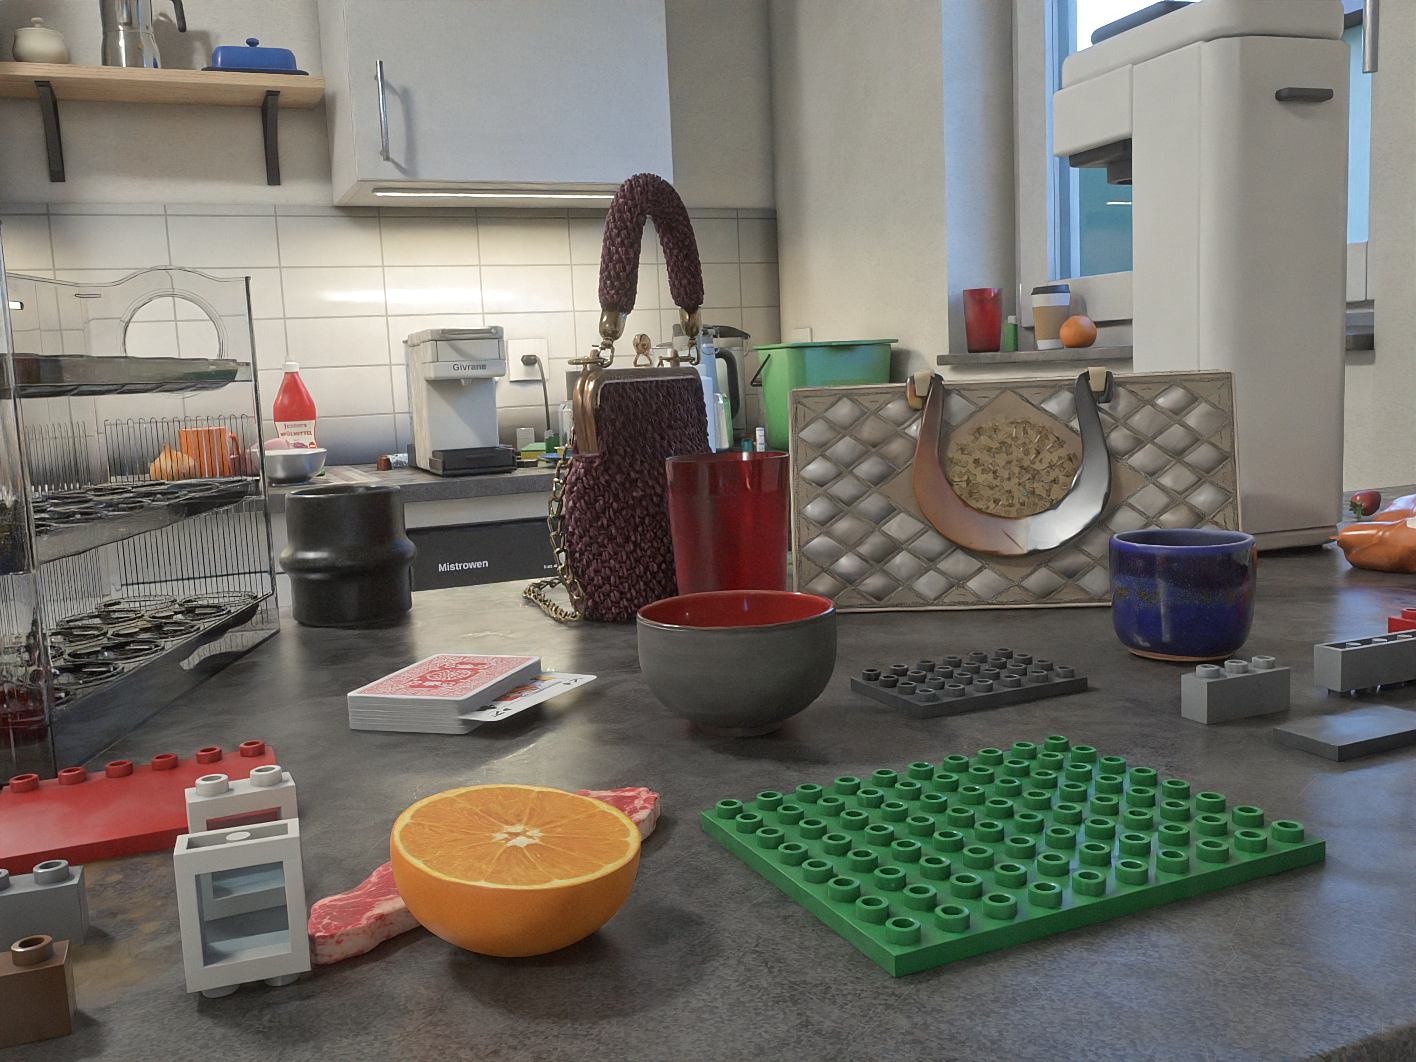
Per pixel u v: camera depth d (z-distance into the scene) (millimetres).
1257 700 560
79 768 480
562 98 2361
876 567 828
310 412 2413
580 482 801
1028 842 402
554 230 2726
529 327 2725
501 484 2112
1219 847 392
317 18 2509
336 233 2552
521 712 621
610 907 355
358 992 342
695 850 433
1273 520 976
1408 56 1443
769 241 2927
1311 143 952
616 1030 317
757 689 535
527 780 516
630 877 360
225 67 2306
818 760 525
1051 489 817
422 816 374
